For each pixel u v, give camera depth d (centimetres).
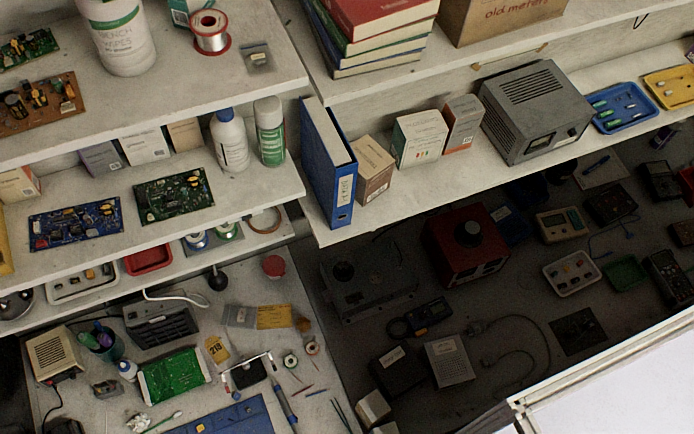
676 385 164.6
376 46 85.3
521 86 141.0
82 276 138.5
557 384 65.6
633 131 152.1
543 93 141.2
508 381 162.8
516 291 176.9
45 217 107.1
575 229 184.7
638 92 157.2
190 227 107.9
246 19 87.2
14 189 105.5
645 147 208.0
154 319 148.9
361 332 167.8
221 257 143.1
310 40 92.6
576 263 182.5
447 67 92.4
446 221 172.1
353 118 138.2
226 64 82.4
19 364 155.1
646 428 158.0
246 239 145.9
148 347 161.0
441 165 143.5
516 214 184.2
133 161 112.8
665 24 161.1
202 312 168.6
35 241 104.6
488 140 148.2
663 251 181.1
